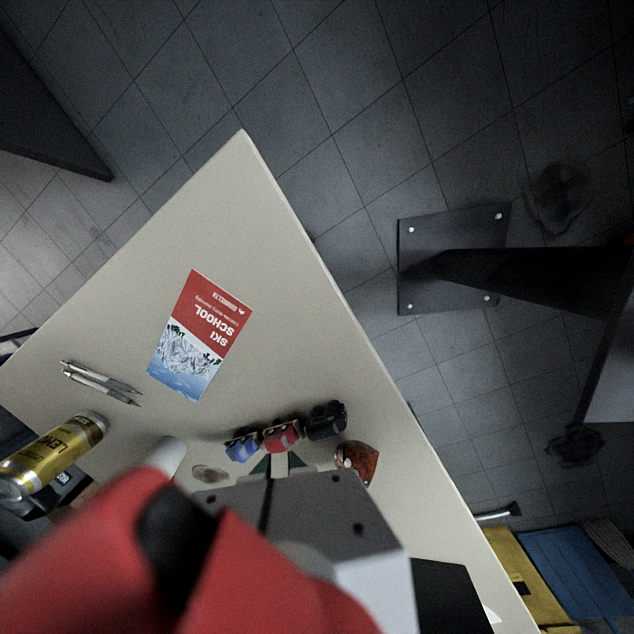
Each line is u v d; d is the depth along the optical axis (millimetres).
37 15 756
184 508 57
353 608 59
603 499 1265
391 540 97
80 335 314
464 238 851
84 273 1096
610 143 718
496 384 1075
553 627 1038
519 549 1305
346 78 730
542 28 644
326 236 913
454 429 1199
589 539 1396
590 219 797
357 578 86
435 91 718
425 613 354
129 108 825
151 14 724
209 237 244
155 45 751
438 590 379
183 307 277
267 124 797
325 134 790
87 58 784
